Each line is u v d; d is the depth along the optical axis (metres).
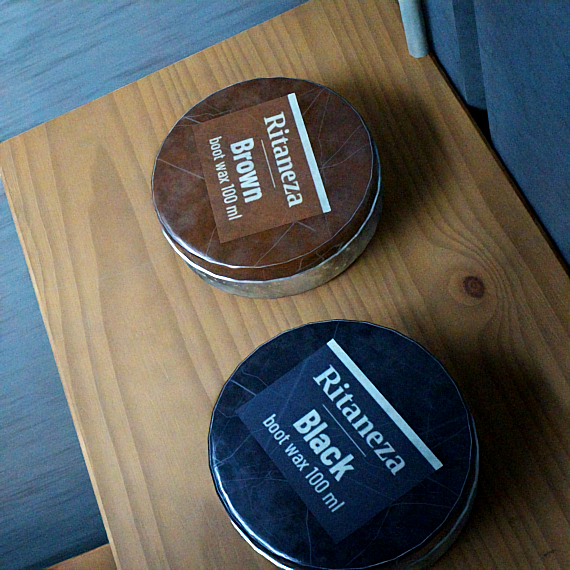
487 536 0.393
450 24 0.447
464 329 0.431
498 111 0.434
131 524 0.439
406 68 0.496
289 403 0.410
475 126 0.472
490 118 0.452
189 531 0.430
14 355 0.810
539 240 0.438
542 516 0.391
